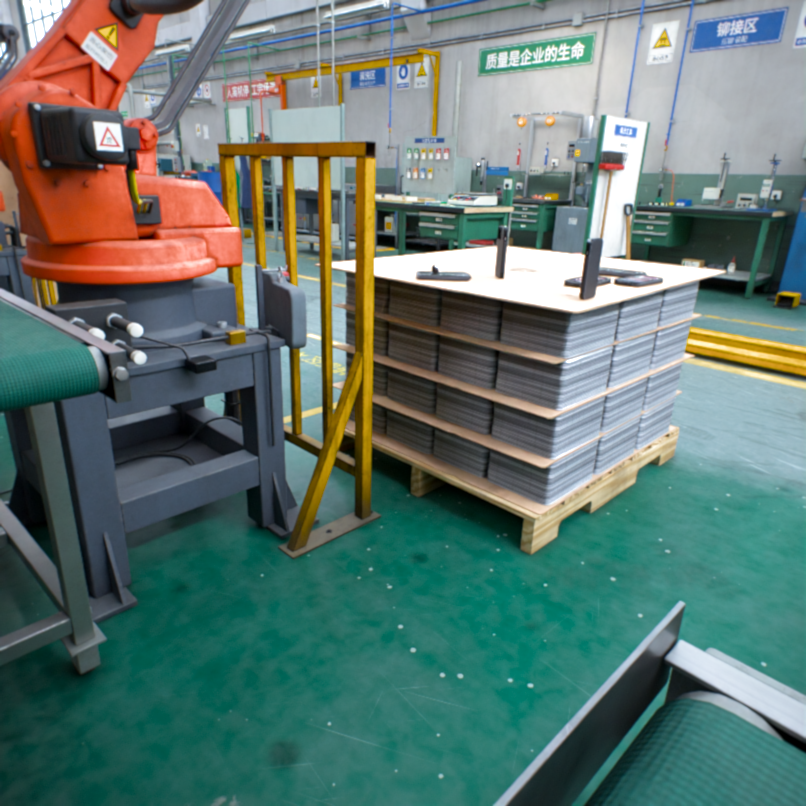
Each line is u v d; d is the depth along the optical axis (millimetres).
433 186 6075
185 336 1684
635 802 279
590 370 1846
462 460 2097
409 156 6176
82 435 1457
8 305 1174
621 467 2215
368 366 1846
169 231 1625
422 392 2160
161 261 1550
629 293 1837
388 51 9754
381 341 2250
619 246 4744
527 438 1877
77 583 1278
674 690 389
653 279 2002
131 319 1598
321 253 1857
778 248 6536
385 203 5688
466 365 1986
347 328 2374
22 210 1579
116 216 1501
